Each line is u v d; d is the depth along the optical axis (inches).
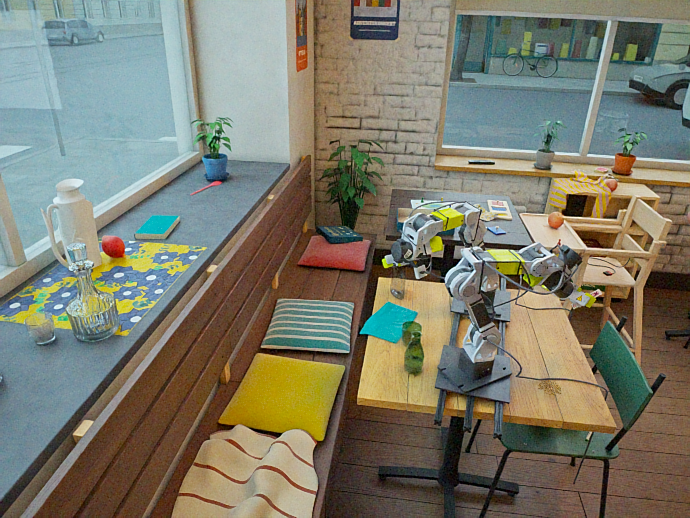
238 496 55.47
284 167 102.87
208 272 64.02
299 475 57.24
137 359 49.12
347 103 125.50
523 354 60.39
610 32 118.19
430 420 89.60
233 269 68.82
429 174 130.75
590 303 50.39
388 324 65.47
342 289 98.42
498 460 81.58
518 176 127.49
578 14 116.48
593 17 116.17
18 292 55.99
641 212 95.41
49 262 62.43
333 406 69.16
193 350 57.20
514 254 49.19
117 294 56.06
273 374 71.67
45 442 36.58
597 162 132.59
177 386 53.59
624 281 94.57
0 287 54.71
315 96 125.72
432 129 125.21
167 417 51.68
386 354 59.98
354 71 121.68
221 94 101.27
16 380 42.65
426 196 112.00
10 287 56.20
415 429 87.62
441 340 62.75
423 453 82.76
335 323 83.95
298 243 117.41
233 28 94.98
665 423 89.31
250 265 76.51
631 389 58.89
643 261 92.67
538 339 63.26
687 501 74.33
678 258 130.70
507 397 52.02
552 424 50.80
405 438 85.70
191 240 69.65
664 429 87.97
